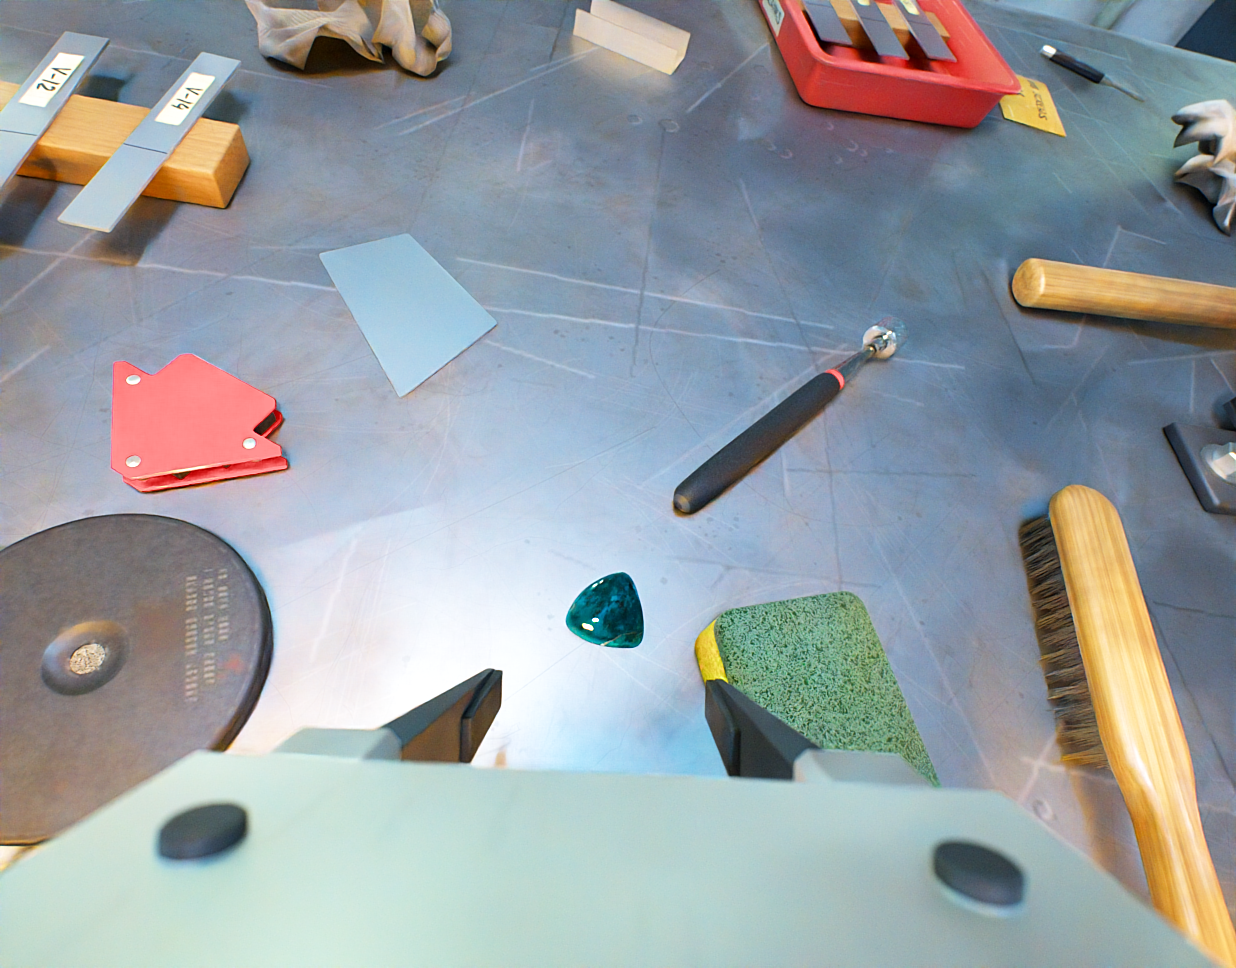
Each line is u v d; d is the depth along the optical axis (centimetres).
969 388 37.7
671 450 31.4
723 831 5.2
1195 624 31.9
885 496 32.4
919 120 53.0
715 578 28.3
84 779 19.6
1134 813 23.4
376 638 24.3
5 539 23.7
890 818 5.5
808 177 46.1
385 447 28.6
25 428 26.0
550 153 41.9
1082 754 26.1
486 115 42.7
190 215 33.4
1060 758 26.9
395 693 23.4
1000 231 47.2
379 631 24.5
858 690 23.4
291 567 25.1
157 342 29.2
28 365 27.4
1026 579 31.4
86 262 30.7
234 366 29.3
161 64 39.2
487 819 5.2
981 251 45.3
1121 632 26.4
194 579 23.2
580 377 32.7
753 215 42.5
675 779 6.1
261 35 40.9
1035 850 5.1
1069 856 5.0
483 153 40.6
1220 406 41.3
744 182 44.3
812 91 50.2
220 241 32.9
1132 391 40.4
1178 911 21.2
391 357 30.9
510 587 26.3
